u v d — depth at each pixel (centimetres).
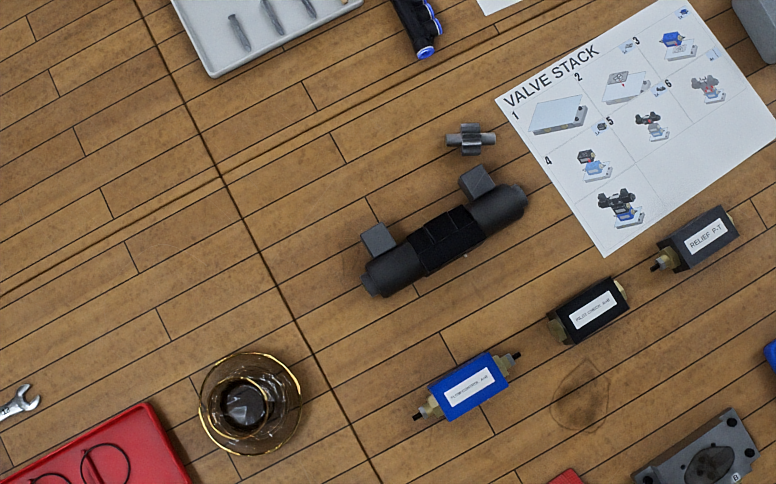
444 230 75.8
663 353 78.1
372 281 75.9
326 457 76.6
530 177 81.3
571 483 74.8
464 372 73.5
